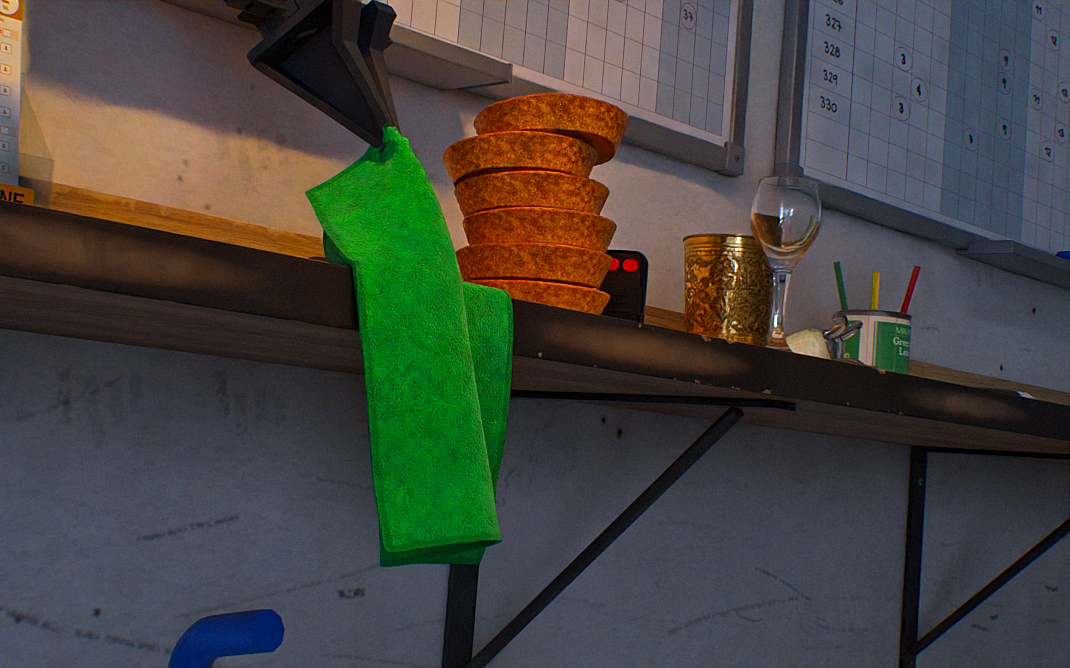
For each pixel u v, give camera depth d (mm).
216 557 1143
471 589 1324
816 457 1729
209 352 1099
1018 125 2059
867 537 1807
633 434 1496
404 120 1282
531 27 1370
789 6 1679
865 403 1112
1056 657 2171
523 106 961
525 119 961
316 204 812
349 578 1236
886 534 1838
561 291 939
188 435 1126
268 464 1178
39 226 641
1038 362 2135
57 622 1049
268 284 726
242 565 1160
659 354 940
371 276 766
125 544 1088
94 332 979
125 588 1087
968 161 1957
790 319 1693
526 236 953
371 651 1252
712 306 1345
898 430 1477
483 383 824
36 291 714
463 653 1316
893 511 1850
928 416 1178
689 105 1536
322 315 750
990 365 2032
